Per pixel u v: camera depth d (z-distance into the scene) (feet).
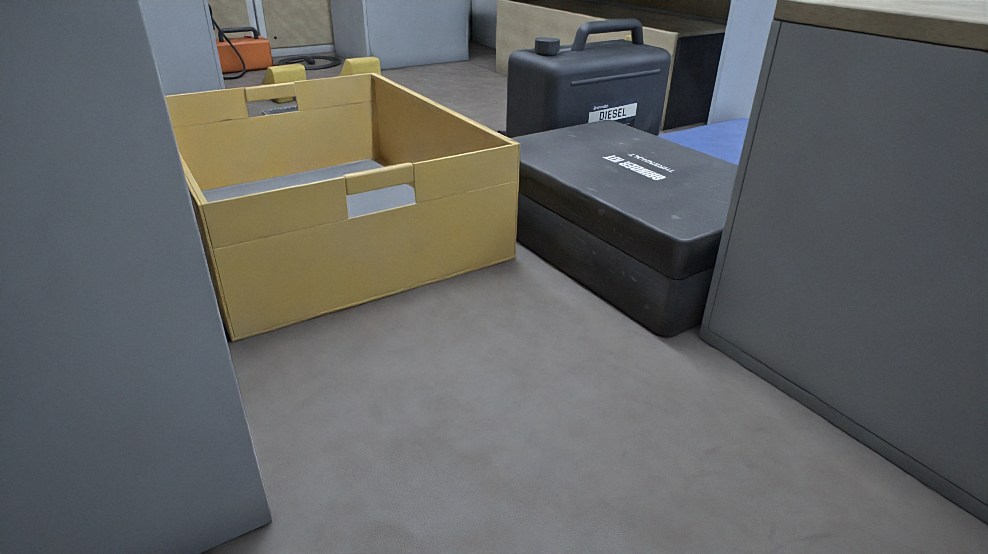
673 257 2.563
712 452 2.168
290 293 2.729
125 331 1.393
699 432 2.252
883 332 2.040
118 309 1.363
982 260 1.743
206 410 1.595
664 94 4.352
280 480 2.034
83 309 1.324
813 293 2.222
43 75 1.111
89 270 1.296
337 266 2.797
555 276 3.218
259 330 2.732
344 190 2.649
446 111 3.541
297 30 8.091
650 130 4.431
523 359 2.609
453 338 2.732
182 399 1.545
